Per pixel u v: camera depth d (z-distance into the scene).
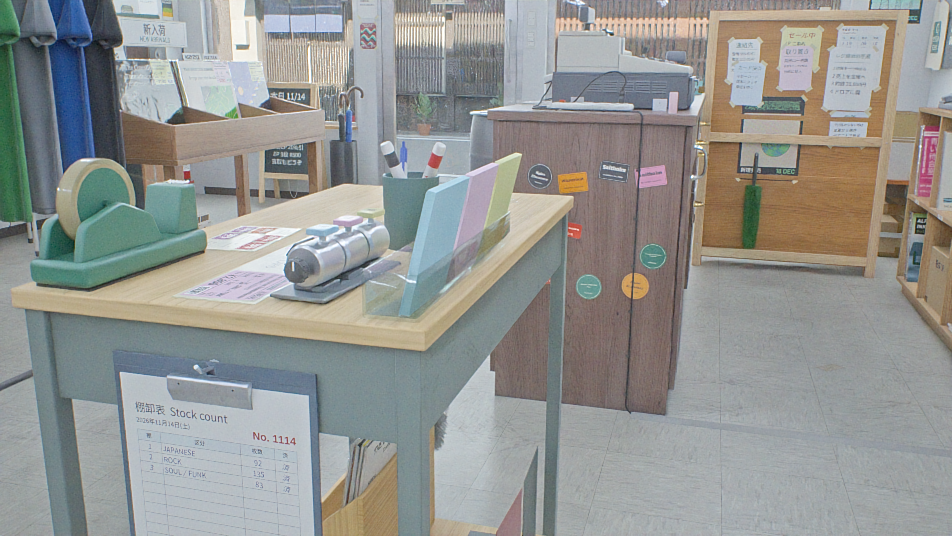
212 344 0.798
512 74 5.653
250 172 6.367
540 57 5.571
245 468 0.811
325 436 2.308
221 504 0.829
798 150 4.095
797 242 4.199
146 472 0.846
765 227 4.224
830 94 3.995
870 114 3.971
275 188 6.291
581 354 2.497
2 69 1.979
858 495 2.023
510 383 2.582
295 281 0.782
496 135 2.411
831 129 4.033
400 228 1.006
